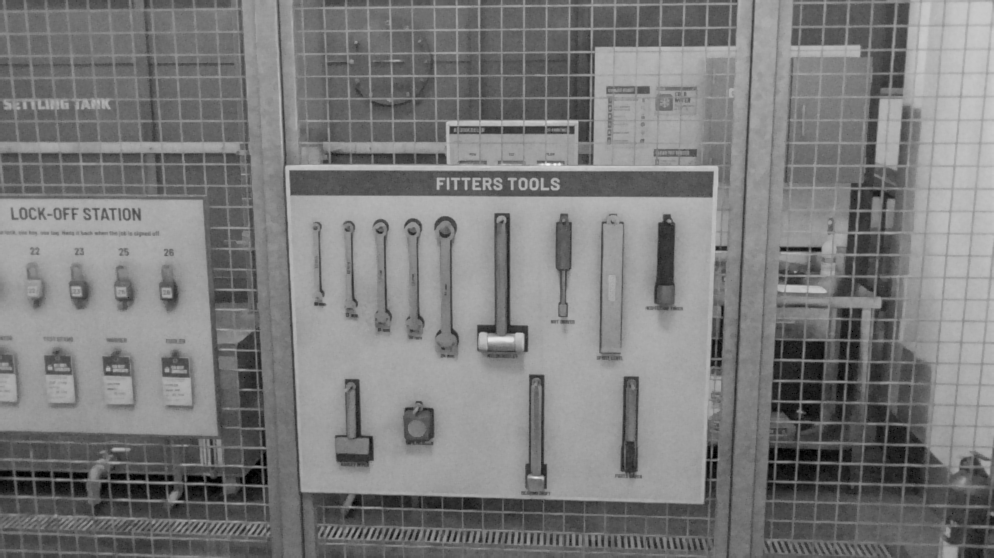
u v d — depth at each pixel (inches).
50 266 89.96
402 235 86.50
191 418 91.84
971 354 146.79
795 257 183.64
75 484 173.81
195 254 88.58
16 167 195.88
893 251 182.92
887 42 232.83
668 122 181.97
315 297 87.49
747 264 84.88
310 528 93.90
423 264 86.87
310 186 86.29
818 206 182.80
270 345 90.51
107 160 194.05
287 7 84.21
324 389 90.00
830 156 170.03
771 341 86.59
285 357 90.08
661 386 87.32
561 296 85.23
